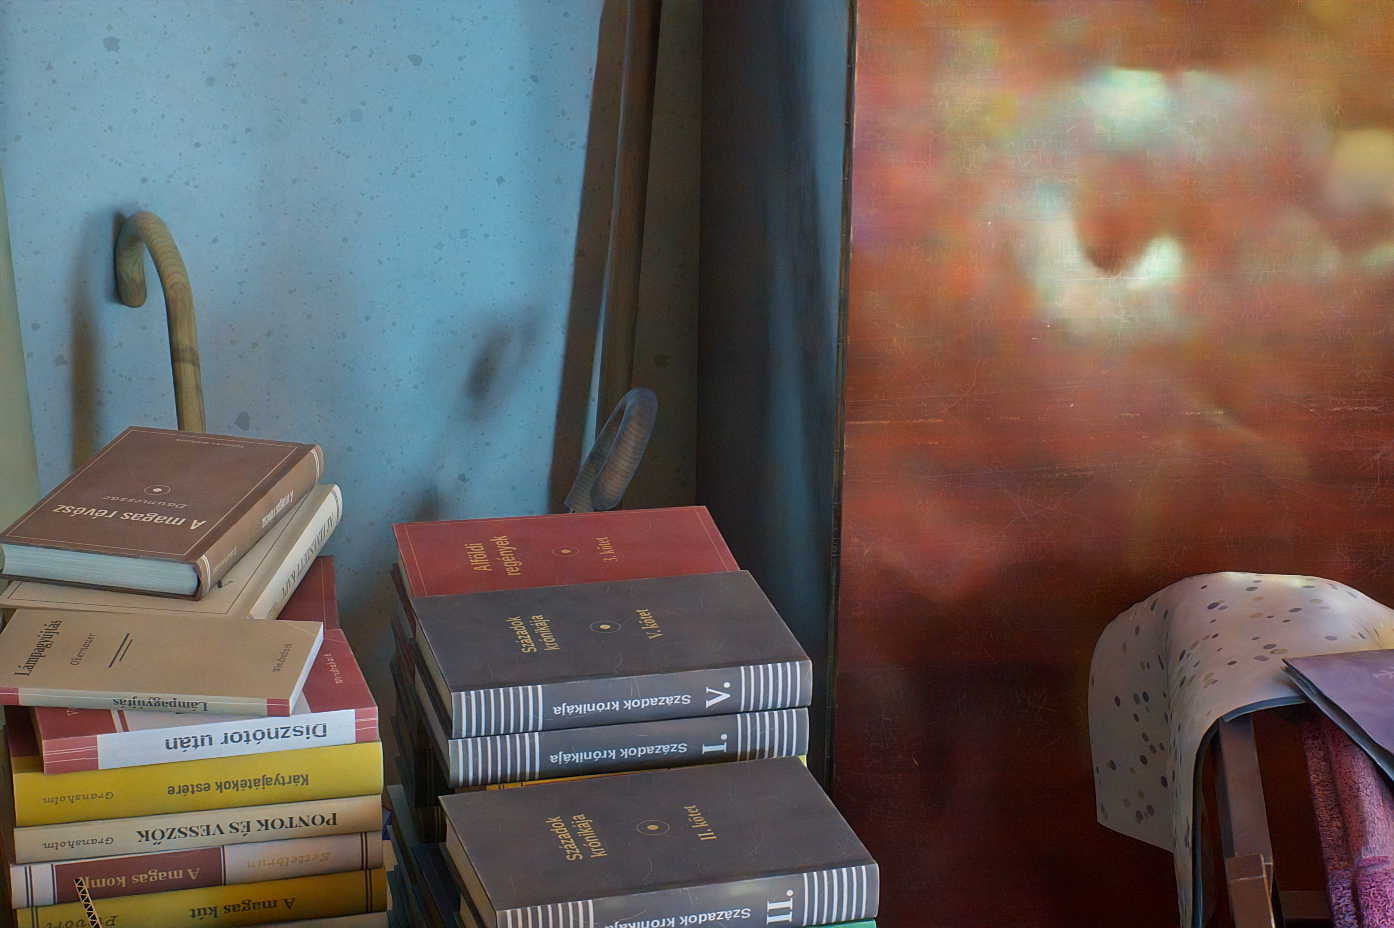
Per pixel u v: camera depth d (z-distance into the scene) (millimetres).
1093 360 2432
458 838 1834
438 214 2944
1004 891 2574
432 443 3016
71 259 2902
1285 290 2431
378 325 2969
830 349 2467
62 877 1871
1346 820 2012
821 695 2558
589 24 2909
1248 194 2402
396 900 2209
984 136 2364
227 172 2899
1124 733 2452
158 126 2875
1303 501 2491
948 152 2365
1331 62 2375
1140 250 2407
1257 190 2402
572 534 2149
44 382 2935
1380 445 2483
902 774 2529
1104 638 2462
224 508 2096
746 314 2782
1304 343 2447
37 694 1881
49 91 2848
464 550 2122
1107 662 2451
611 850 1820
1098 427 2451
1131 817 2483
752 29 2698
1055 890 2579
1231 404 2457
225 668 1910
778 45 2599
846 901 1807
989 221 2386
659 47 2926
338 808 1900
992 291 2404
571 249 2976
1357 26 2369
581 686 1909
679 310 3013
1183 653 2285
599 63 2922
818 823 1853
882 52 2334
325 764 1889
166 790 1872
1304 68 2375
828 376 2478
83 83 2851
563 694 1907
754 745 1943
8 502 2829
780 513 2681
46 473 2964
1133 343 2431
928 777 2532
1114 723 2458
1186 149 2385
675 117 2950
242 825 1889
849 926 1812
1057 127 2368
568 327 3000
